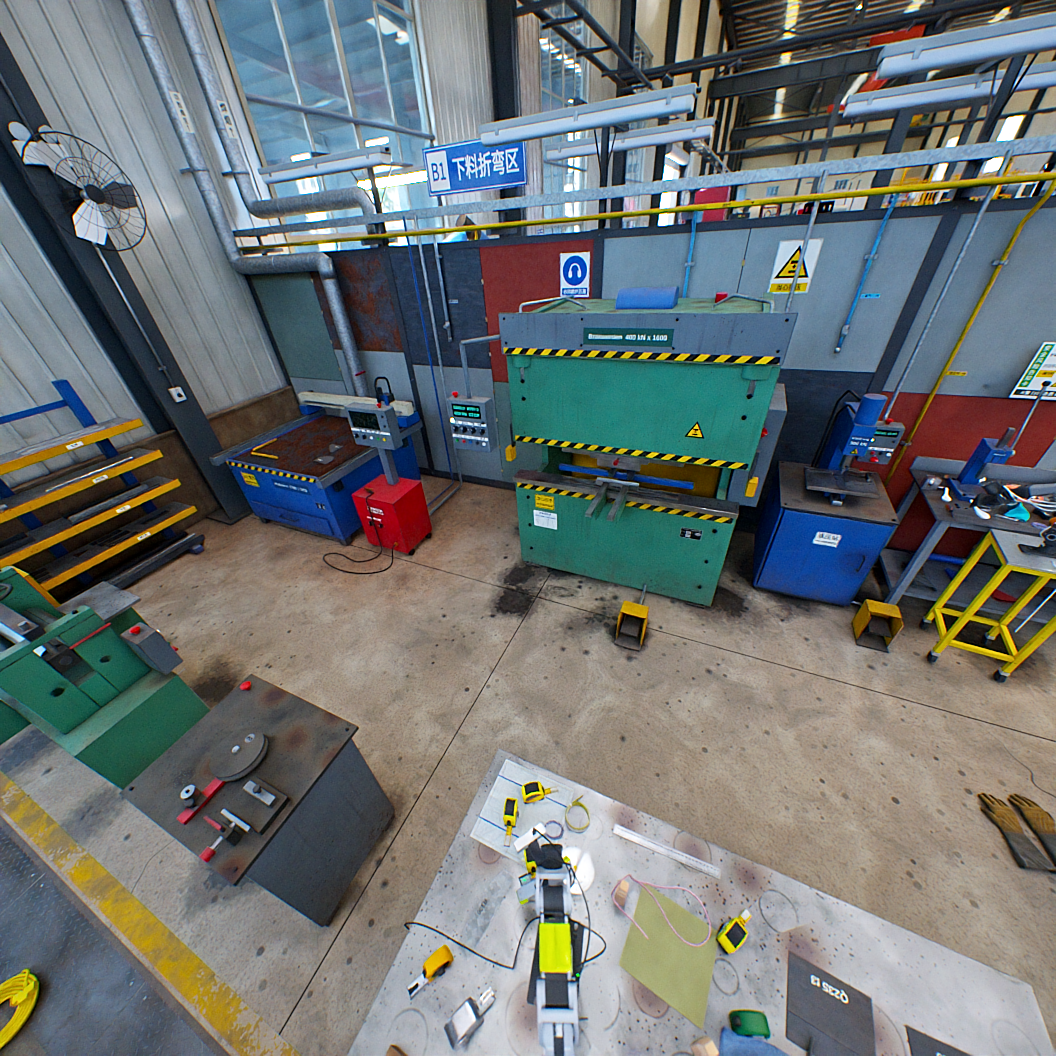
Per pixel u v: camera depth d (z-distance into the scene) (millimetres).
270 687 1869
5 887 2049
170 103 3693
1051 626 2268
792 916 1158
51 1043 1626
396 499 3625
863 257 2580
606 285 3256
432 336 4151
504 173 3141
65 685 1973
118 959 1809
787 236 2670
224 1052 1578
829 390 3035
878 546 2721
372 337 4463
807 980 1058
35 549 3201
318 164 3105
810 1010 1018
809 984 1053
